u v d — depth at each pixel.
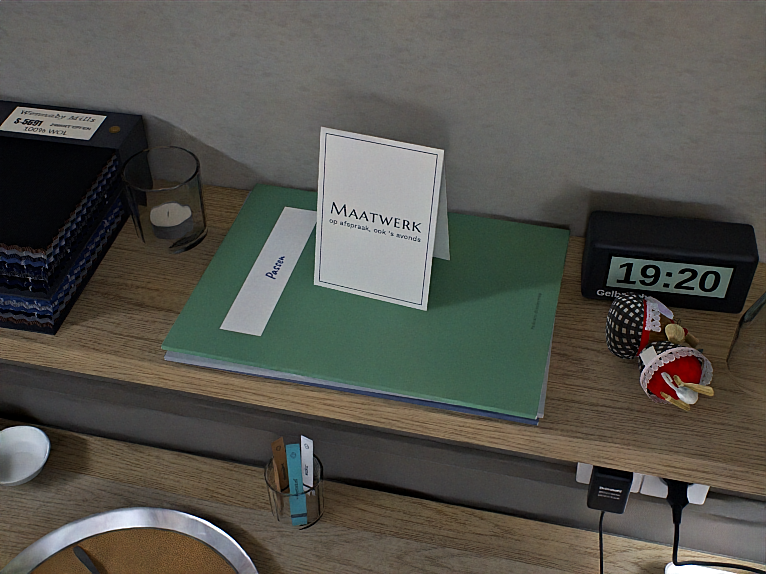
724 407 0.781
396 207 0.808
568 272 0.902
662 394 0.757
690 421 0.771
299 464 1.219
